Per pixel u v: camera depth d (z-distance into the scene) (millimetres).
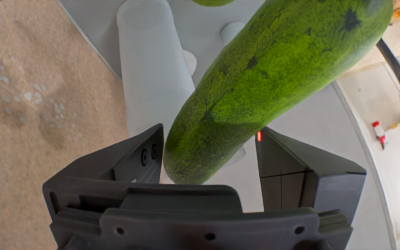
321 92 623
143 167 100
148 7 230
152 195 57
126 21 228
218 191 57
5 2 108
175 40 221
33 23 152
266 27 77
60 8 208
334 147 559
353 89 2652
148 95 184
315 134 582
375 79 2647
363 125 2456
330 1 60
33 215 107
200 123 108
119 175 74
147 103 180
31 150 128
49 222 120
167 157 136
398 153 2219
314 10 64
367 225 461
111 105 312
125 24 227
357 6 56
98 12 244
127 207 50
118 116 327
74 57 230
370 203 481
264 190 115
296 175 76
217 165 125
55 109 172
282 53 75
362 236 453
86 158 77
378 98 2541
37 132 140
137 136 107
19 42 131
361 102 2568
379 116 2452
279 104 89
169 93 182
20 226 91
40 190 124
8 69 116
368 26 59
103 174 65
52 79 177
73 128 196
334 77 79
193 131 112
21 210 98
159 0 241
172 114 174
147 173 105
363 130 2434
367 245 438
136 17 225
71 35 231
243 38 87
